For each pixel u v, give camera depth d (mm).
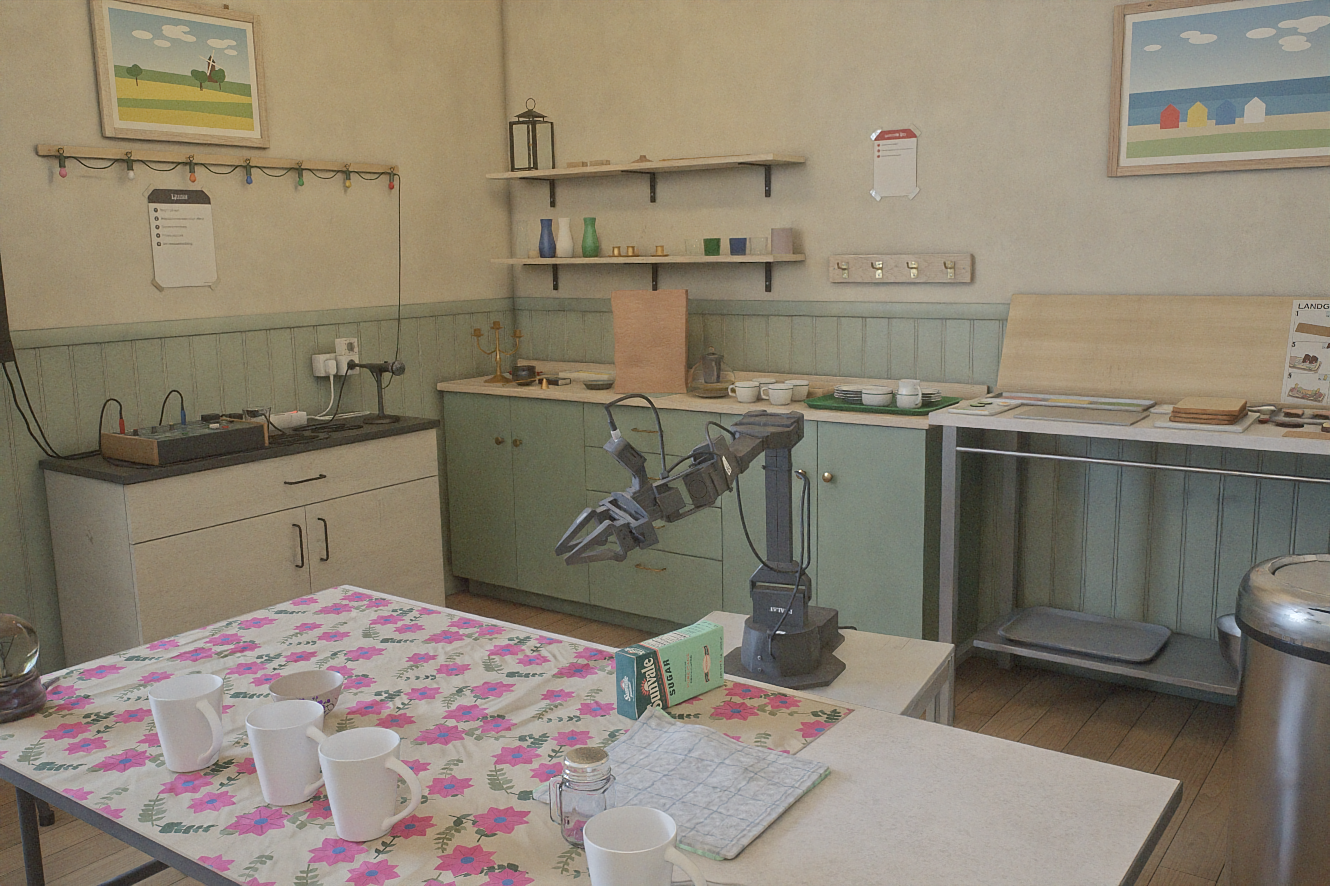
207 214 3645
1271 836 2101
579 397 4058
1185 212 3271
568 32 4446
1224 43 3141
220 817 1296
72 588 3298
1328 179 3057
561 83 4503
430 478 3920
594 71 4402
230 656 1815
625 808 1094
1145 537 3466
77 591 3284
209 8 3570
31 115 3191
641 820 1094
